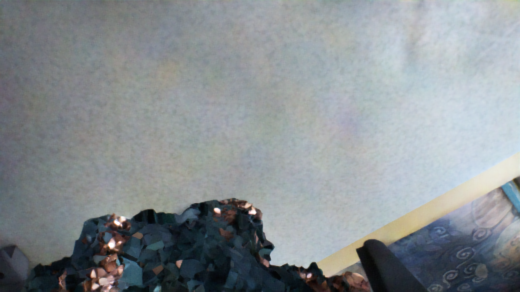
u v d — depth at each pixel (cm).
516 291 73.3
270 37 14.6
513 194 61.6
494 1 14.6
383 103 16.6
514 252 69.0
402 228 21.2
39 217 18.3
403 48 15.3
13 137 15.9
